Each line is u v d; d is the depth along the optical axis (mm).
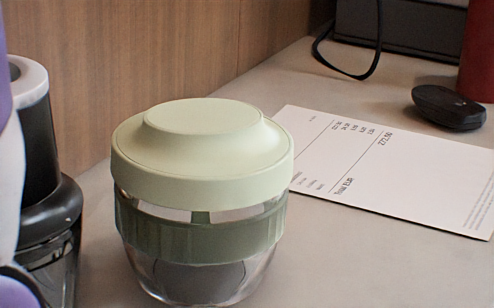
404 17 1305
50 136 628
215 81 1159
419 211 896
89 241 821
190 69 1093
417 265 809
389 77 1245
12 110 332
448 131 1085
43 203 629
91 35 896
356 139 1049
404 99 1173
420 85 1137
